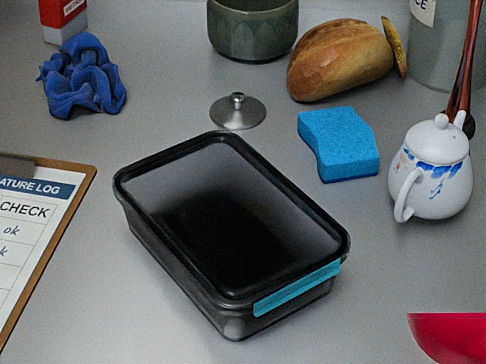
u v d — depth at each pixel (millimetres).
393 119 1019
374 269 834
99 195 919
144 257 849
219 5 1068
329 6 1218
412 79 1084
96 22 1199
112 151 976
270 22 1063
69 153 974
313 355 755
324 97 1029
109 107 1022
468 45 918
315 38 1027
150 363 749
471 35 910
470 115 992
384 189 923
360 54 1008
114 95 1031
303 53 1019
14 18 1214
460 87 951
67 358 753
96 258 848
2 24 1202
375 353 755
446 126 844
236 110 1020
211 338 771
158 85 1076
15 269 827
